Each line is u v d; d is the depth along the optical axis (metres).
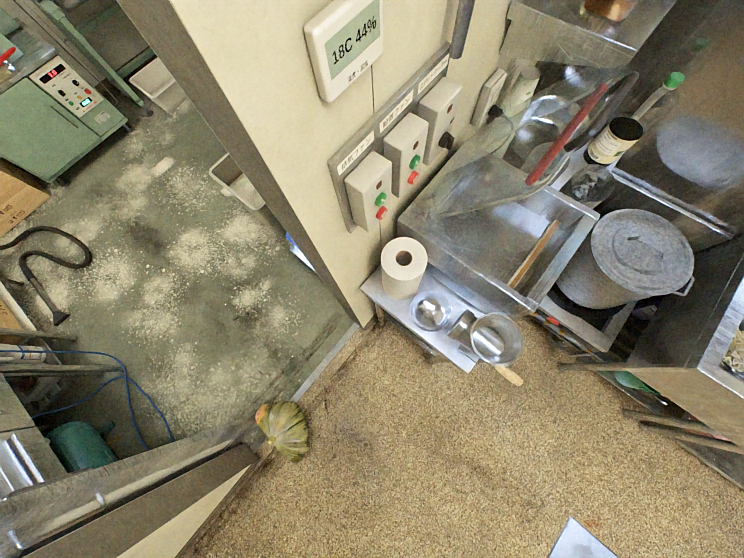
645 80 0.890
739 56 0.739
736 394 0.812
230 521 1.480
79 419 1.692
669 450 1.440
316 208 0.469
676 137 0.947
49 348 1.670
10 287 2.002
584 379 1.567
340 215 0.552
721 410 0.913
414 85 0.452
